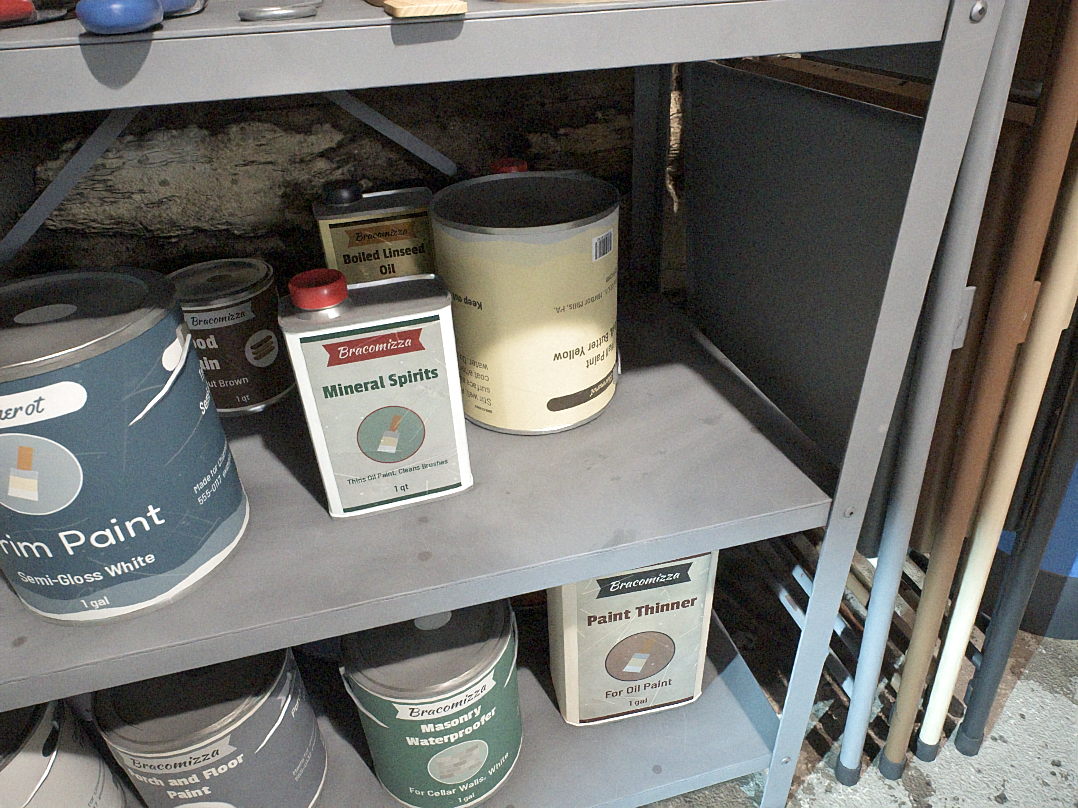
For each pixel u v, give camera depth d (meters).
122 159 0.741
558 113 0.852
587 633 0.696
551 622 0.764
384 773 0.699
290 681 0.653
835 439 0.652
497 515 0.556
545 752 0.757
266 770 0.639
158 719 0.594
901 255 0.445
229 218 0.806
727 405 0.675
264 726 0.621
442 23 0.317
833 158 0.552
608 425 0.655
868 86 0.629
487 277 0.568
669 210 0.930
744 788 0.836
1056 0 0.403
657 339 0.794
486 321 0.591
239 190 0.790
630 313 0.853
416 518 0.557
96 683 0.464
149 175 0.757
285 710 0.639
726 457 0.607
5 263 0.731
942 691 0.777
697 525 0.537
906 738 0.789
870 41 0.372
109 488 0.434
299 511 0.569
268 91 0.314
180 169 0.762
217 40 0.299
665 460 0.607
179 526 0.477
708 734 0.767
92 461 0.421
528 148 0.855
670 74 0.773
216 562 0.513
